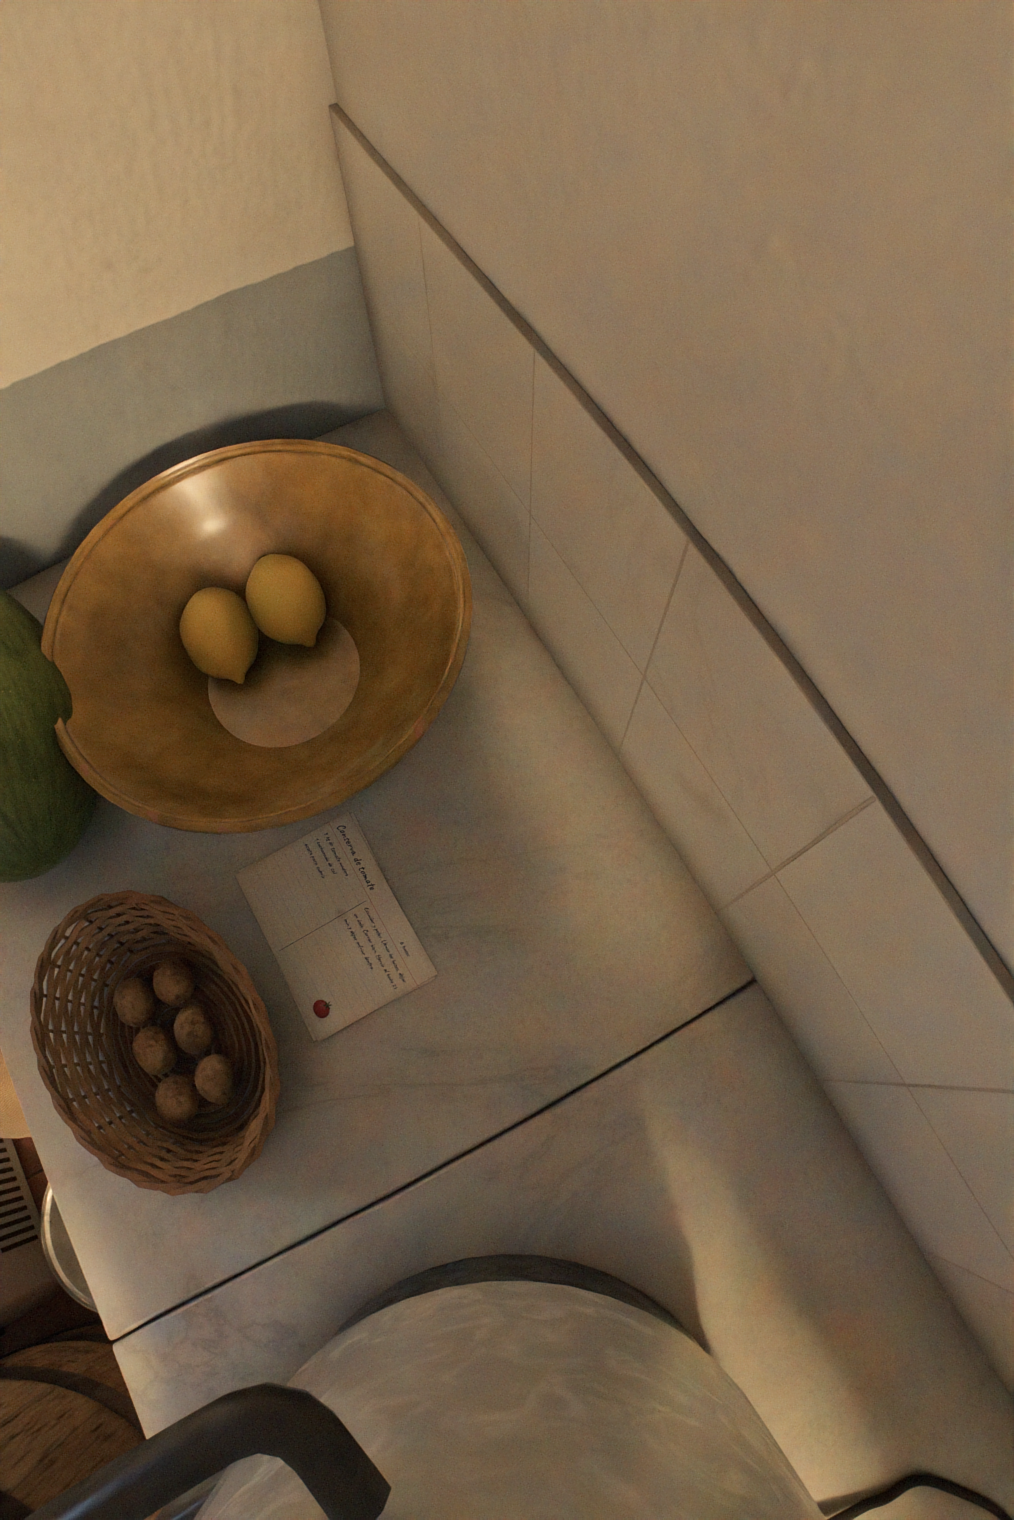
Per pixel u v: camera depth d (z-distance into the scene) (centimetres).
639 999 59.7
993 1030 32.6
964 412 20.6
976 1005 33.0
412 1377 30.5
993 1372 50.8
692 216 26.1
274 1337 51.6
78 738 55.0
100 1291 52.2
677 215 26.8
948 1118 40.2
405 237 49.4
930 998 36.6
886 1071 45.2
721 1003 59.9
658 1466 23.9
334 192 55.3
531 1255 52.1
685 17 21.8
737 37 20.6
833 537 28.8
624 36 24.3
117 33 41.4
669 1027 59.0
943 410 21.2
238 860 62.9
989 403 19.7
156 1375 50.5
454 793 64.8
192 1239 53.6
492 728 66.6
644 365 34.2
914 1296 52.5
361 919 61.3
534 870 62.8
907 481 23.9
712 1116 56.9
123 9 40.8
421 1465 23.1
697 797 53.3
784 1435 49.7
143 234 50.9
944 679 26.9
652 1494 22.1
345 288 63.4
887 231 19.7
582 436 41.9
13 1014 58.6
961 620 24.8
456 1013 59.3
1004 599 22.6
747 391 28.8
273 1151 55.8
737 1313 52.3
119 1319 51.7
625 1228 54.3
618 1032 58.9
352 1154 55.9
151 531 62.6
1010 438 19.6
